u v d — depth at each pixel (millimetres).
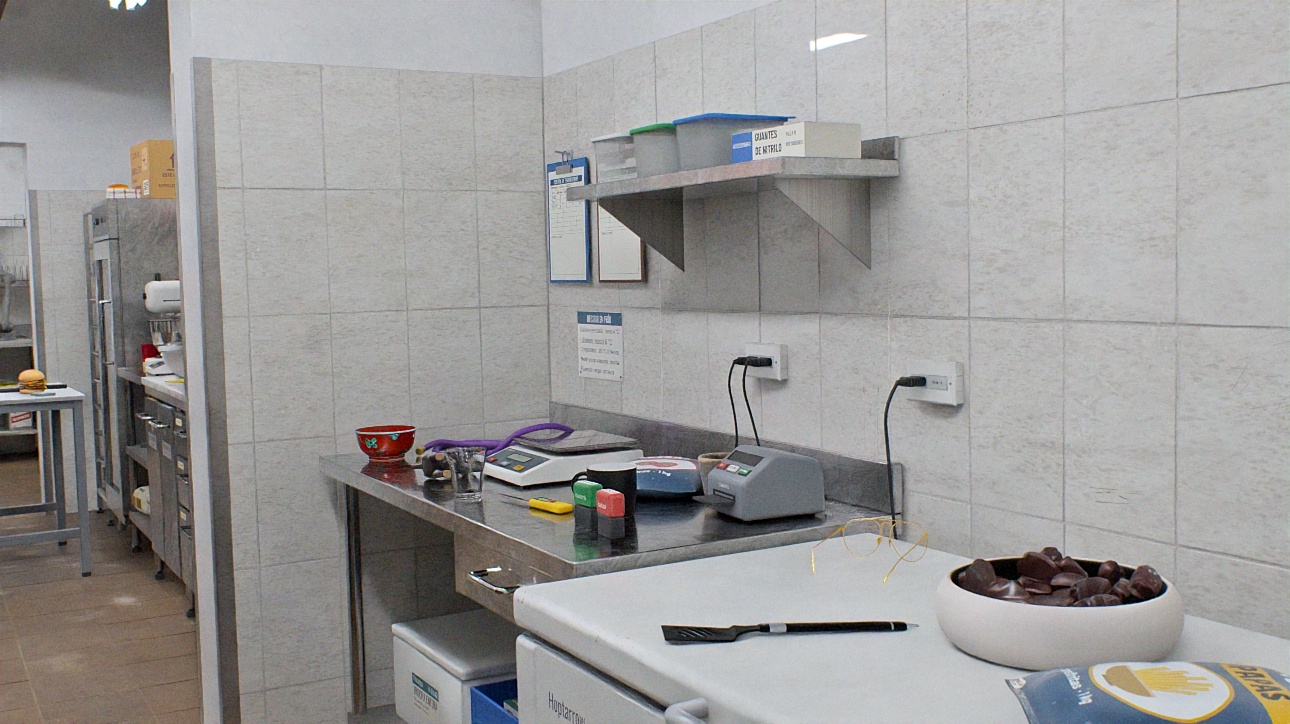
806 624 1572
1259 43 1630
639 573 1904
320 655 3219
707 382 2812
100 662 4447
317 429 3189
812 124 2152
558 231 3374
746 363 2537
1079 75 1884
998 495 2070
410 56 3267
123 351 6268
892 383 2281
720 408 2772
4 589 5540
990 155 2046
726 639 1544
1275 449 1642
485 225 3388
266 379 3121
